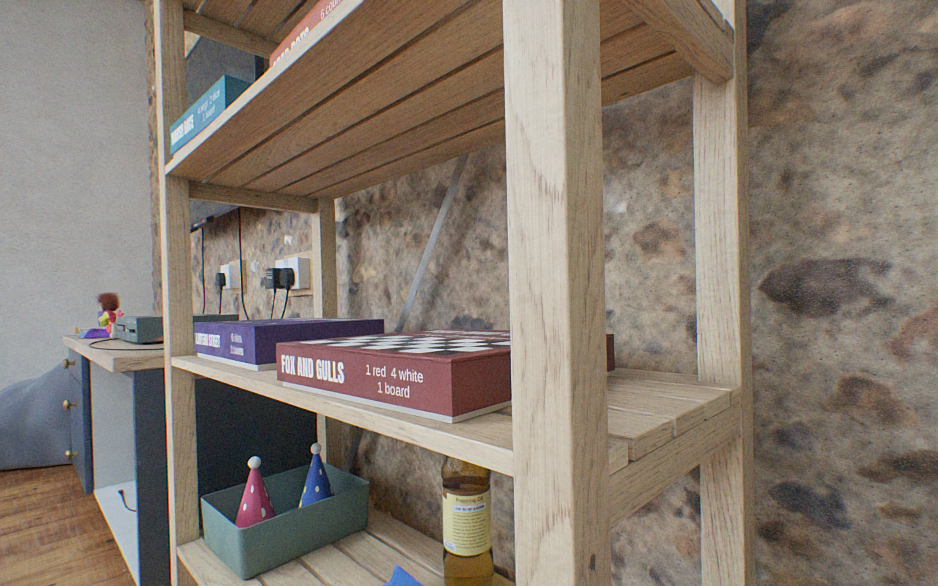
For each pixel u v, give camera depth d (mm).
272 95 558
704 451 400
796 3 500
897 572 453
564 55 250
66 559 1221
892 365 453
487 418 364
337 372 448
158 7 876
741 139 480
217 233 1887
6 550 1275
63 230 2497
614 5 402
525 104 267
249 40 1008
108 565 1188
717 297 485
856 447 475
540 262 262
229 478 1057
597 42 274
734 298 474
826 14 482
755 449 538
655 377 529
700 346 499
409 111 615
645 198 624
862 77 465
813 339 497
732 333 476
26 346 2391
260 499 858
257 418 1102
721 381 485
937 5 426
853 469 476
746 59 496
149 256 2769
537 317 265
